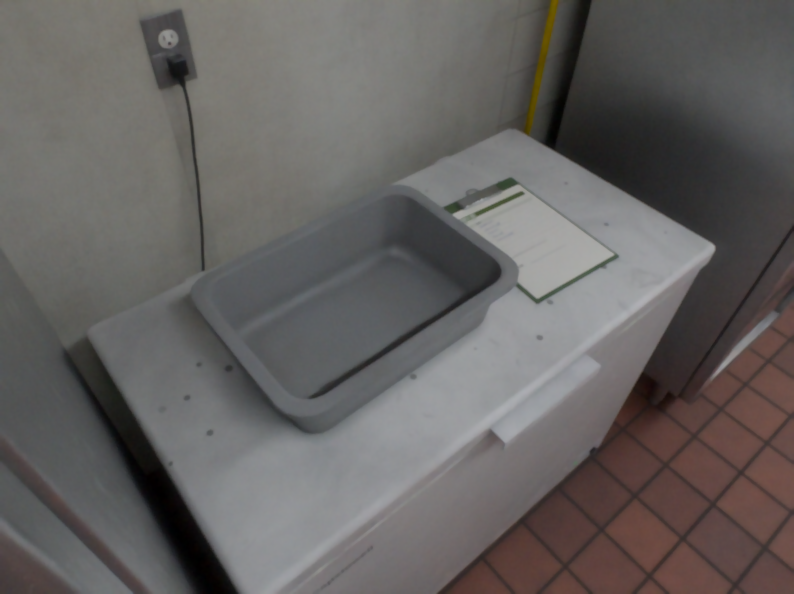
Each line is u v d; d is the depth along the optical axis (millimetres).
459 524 1211
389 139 1425
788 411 1953
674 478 1783
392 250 1164
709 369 1669
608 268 1156
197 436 889
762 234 1367
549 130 1877
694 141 1393
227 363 982
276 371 969
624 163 1572
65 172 972
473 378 972
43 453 251
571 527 1675
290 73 1137
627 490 1756
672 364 1764
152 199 1106
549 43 1496
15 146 900
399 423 912
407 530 988
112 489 451
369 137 1377
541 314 1071
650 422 1914
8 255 993
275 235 1370
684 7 1272
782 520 1702
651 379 2029
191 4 943
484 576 1580
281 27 1068
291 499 826
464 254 1037
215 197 1196
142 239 1144
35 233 1001
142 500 738
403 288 1103
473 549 1477
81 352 1210
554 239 1204
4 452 206
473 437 908
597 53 1485
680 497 1743
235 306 987
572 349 1018
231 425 903
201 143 1103
